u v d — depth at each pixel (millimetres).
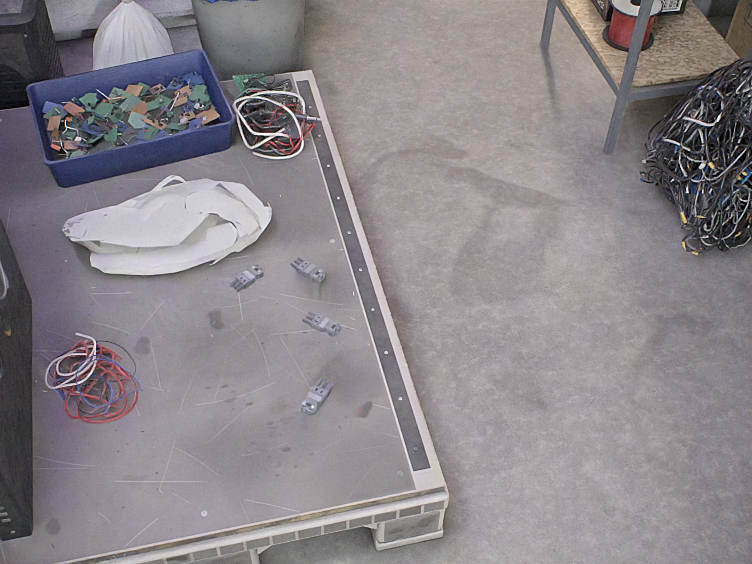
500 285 2092
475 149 2394
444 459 1797
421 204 2257
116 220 1878
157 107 2147
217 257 1865
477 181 2315
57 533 1501
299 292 1845
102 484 1560
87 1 2550
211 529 1511
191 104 2164
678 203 2114
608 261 2146
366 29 2736
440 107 2503
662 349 1982
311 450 1611
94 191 2022
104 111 2136
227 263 1892
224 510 1533
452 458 1799
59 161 1957
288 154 2098
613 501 1745
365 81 2572
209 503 1541
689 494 1757
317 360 1737
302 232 1953
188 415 1653
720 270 2134
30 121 2173
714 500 1750
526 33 2738
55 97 2166
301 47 2481
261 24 2303
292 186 2044
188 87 2195
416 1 2838
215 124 2045
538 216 2238
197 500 1544
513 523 1712
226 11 2270
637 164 2368
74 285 1846
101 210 1901
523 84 2577
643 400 1895
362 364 1733
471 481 1767
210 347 1752
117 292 1836
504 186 2305
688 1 2508
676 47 2366
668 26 2427
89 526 1510
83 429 1629
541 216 2238
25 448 1542
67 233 1885
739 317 2044
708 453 1816
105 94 2207
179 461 1592
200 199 1902
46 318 1790
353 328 1788
